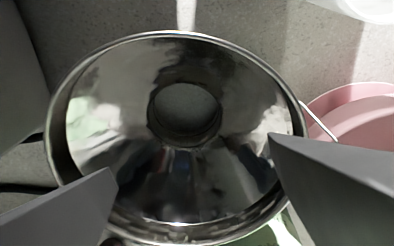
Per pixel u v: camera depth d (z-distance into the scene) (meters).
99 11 0.177
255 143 0.169
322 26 0.179
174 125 0.218
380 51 0.187
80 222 0.074
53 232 0.066
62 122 0.140
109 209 0.088
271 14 0.176
